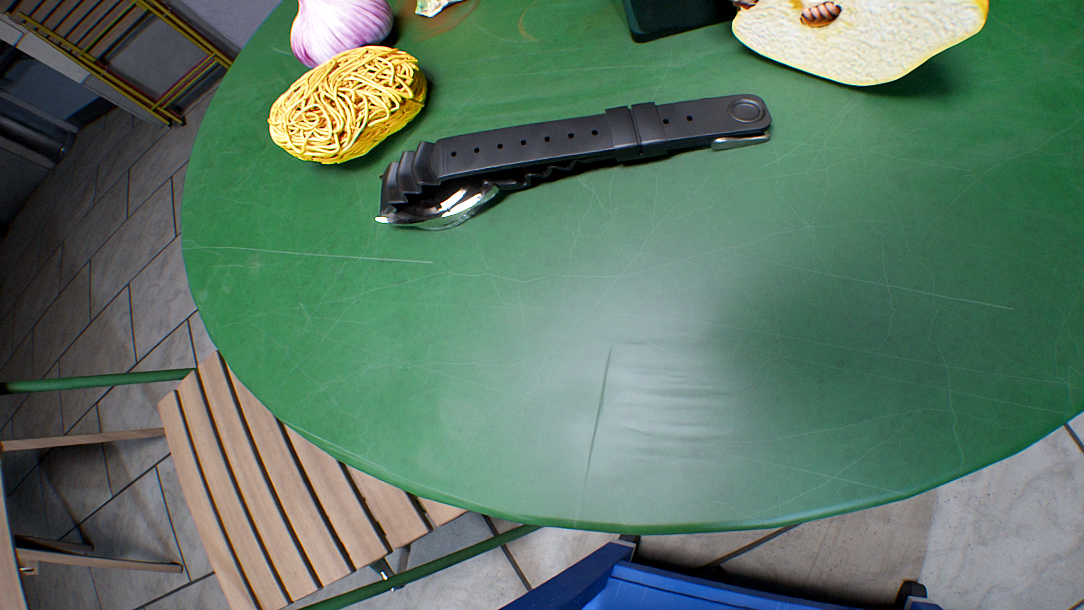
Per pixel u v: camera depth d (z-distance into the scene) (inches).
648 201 6.99
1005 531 24.11
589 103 7.84
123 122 83.59
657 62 7.69
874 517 27.26
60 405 61.03
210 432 21.78
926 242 5.61
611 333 6.62
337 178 9.27
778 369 5.83
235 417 21.43
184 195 11.33
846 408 5.44
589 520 6.01
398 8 10.73
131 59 59.62
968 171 5.63
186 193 11.32
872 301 5.67
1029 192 5.27
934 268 5.50
